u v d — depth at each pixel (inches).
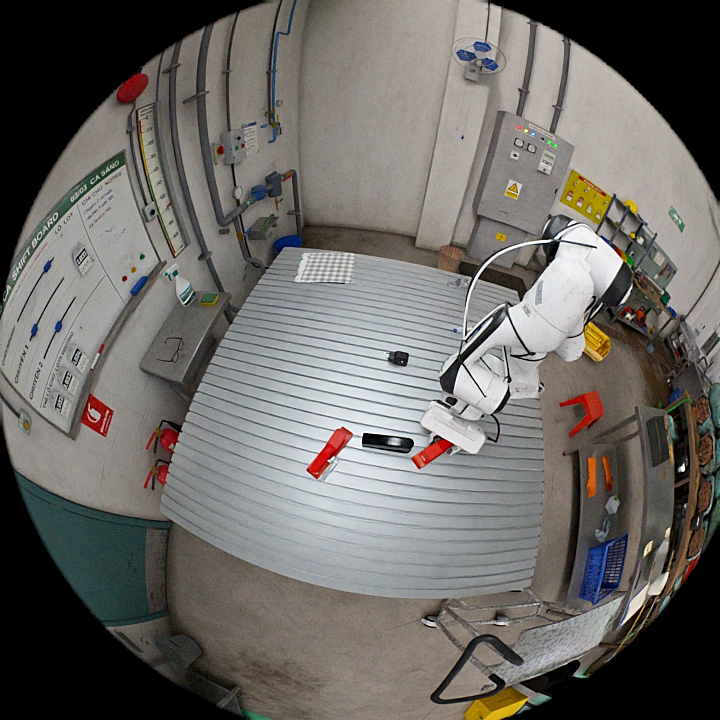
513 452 29.48
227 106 27.99
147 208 25.35
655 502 20.77
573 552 43.04
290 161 75.62
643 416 32.42
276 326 37.29
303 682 19.01
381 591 19.71
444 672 23.50
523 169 63.28
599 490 46.18
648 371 86.20
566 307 12.51
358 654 29.12
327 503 25.10
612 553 33.07
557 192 65.48
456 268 94.51
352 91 53.18
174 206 32.41
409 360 35.86
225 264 61.52
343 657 28.05
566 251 12.78
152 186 24.13
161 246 34.74
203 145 28.37
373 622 35.95
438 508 25.54
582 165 54.31
